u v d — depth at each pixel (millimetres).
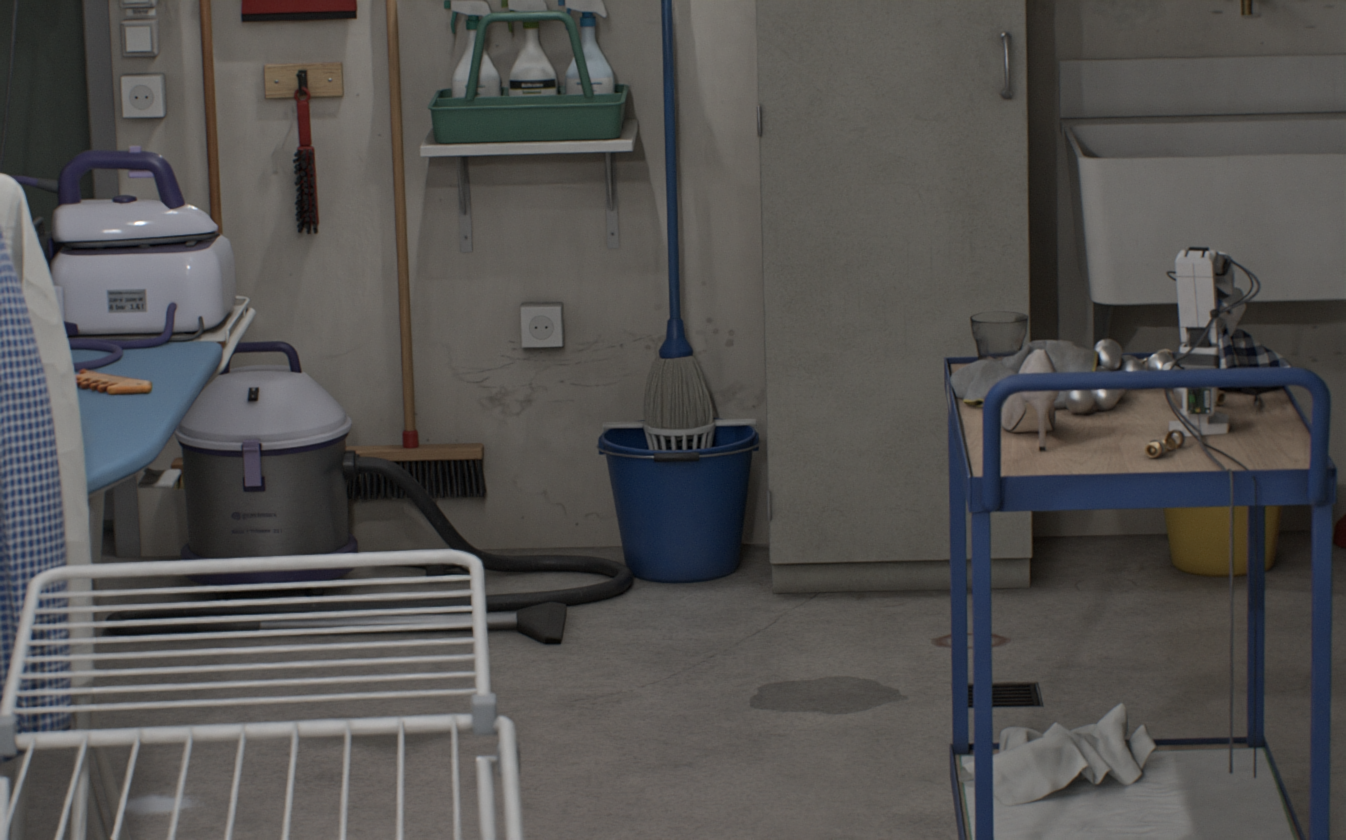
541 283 8234
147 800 6747
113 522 8589
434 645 7644
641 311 8240
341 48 8138
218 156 8195
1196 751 6254
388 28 8067
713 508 7996
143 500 8361
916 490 7841
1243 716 7024
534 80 8026
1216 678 7260
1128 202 7612
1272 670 7298
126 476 5265
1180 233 7628
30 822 6646
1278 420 5715
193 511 7953
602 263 8221
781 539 7871
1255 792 6042
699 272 8219
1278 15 8066
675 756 6904
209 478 7888
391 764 6908
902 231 7729
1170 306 8205
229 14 8130
